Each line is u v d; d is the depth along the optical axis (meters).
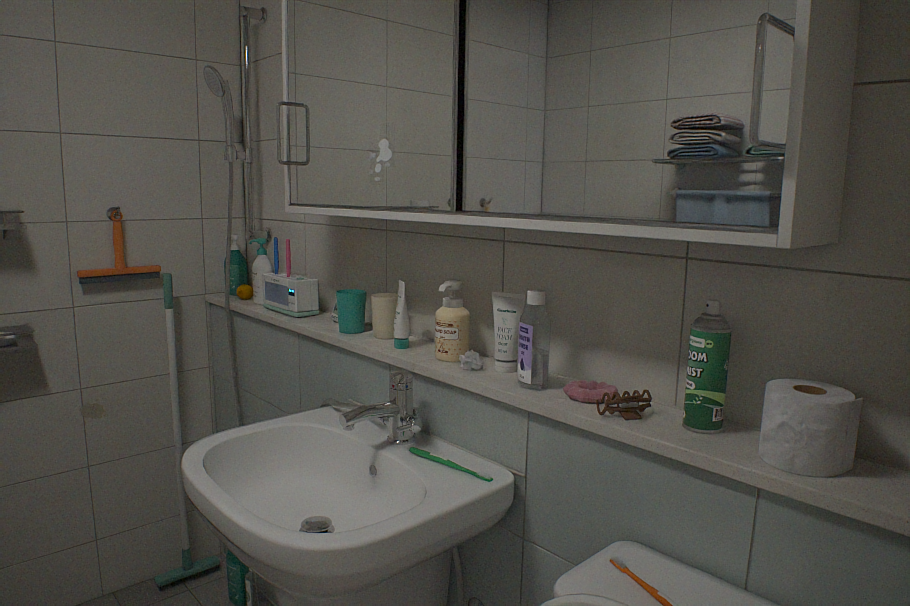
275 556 0.917
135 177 1.916
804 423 0.792
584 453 1.037
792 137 0.718
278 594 1.169
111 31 1.812
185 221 2.038
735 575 0.865
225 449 1.280
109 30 1.808
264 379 1.875
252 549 0.944
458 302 1.320
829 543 0.769
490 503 1.082
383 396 1.437
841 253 0.853
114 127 1.856
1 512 1.783
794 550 0.802
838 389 0.834
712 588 0.846
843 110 0.802
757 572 0.841
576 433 1.045
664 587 0.849
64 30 1.731
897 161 0.792
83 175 1.818
